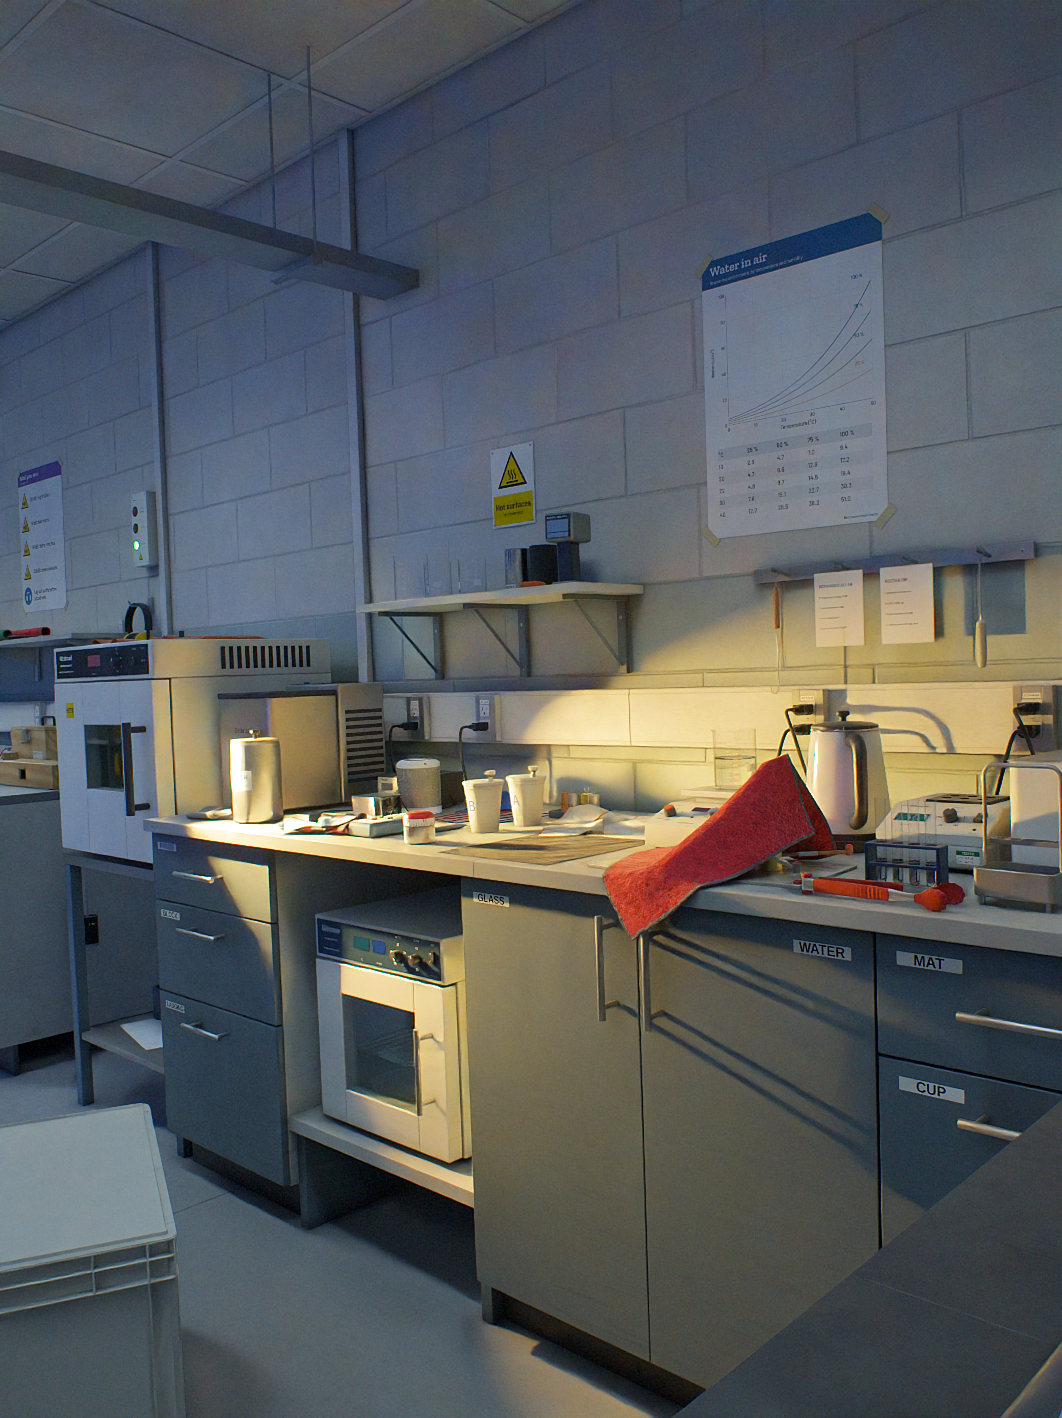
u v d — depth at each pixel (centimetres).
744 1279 173.4
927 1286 60.6
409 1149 238.4
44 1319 163.8
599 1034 191.0
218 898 270.5
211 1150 278.8
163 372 407.2
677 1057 180.1
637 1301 188.2
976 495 211.9
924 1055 152.0
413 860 218.1
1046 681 200.3
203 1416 193.1
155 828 285.1
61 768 335.7
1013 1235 65.6
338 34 280.0
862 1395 51.7
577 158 272.8
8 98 303.3
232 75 297.2
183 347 397.3
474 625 304.8
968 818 179.4
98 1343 166.6
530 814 249.8
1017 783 170.2
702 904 172.9
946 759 218.4
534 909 199.9
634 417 265.1
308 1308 226.3
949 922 146.6
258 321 365.8
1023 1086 143.2
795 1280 167.3
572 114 273.2
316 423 347.5
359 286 310.4
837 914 157.5
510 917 204.0
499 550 297.1
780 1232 168.6
